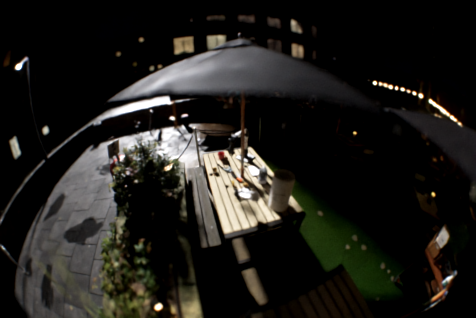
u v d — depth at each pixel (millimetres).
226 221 1434
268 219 1431
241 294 1387
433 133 252
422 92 2381
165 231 1435
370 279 1155
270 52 741
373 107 288
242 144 1757
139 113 6857
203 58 965
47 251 1201
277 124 5585
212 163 2314
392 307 600
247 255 1829
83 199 2593
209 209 1956
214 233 1649
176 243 1313
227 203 1634
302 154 4043
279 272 1586
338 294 715
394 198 2266
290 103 8775
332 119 5834
